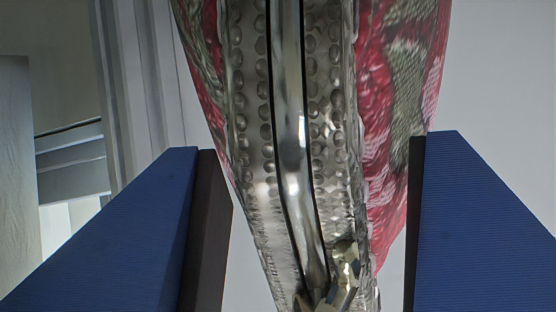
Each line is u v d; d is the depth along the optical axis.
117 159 0.791
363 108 0.149
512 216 0.165
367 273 0.168
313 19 0.133
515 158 0.599
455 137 0.176
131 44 0.776
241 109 0.134
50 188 1.961
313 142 0.135
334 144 0.136
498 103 0.603
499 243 0.162
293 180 0.139
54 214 2.083
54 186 1.951
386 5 0.142
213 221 0.178
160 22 0.786
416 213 0.171
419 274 0.159
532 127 0.589
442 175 0.171
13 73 1.745
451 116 0.626
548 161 0.584
